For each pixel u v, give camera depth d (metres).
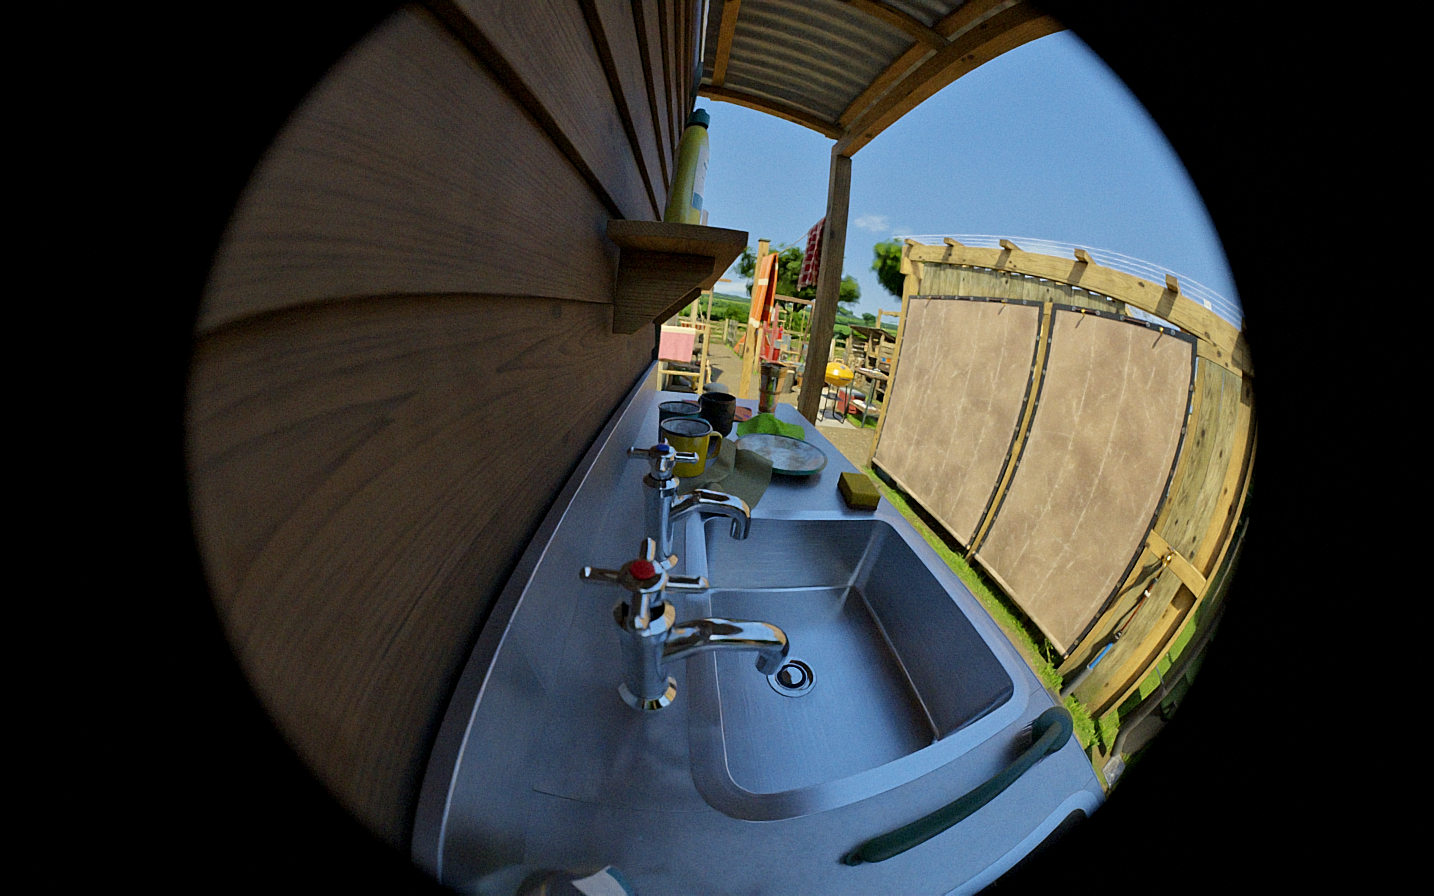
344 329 0.057
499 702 0.108
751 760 0.240
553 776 0.117
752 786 0.207
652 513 0.330
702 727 0.182
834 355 13.514
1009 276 1.361
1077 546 0.855
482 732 0.083
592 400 0.389
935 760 0.130
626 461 0.591
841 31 0.371
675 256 0.406
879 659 0.381
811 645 0.414
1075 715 0.405
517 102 0.099
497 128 0.095
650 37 0.203
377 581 0.068
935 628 0.331
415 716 0.062
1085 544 0.809
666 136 0.569
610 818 0.096
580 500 0.300
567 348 0.297
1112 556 0.628
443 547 0.114
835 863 0.061
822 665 0.378
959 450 1.851
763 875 0.059
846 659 0.386
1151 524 0.440
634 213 0.453
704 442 0.569
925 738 0.237
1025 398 1.315
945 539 1.941
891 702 0.305
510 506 0.208
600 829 0.086
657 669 0.179
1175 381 0.343
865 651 0.398
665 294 0.423
